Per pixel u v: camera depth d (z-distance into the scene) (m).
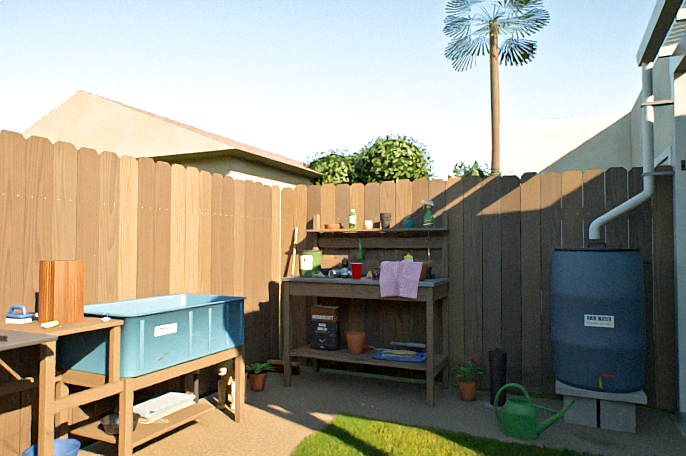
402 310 4.102
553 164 8.180
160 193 3.257
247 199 4.153
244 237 4.113
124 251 2.985
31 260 2.463
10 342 1.728
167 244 3.310
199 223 3.603
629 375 2.962
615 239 3.463
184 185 3.464
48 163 2.550
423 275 3.561
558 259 3.211
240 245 4.057
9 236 2.367
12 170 2.383
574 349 3.065
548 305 3.633
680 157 3.211
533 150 8.317
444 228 3.784
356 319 4.275
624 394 2.945
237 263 4.017
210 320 2.824
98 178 2.823
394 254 4.146
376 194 4.231
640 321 2.999
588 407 3.065
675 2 2.523
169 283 3.323
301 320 4.503
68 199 2.651
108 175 2.886
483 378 3.812
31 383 2.352
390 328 4.142
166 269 3.299
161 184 3.266
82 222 2.727
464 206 3.912
